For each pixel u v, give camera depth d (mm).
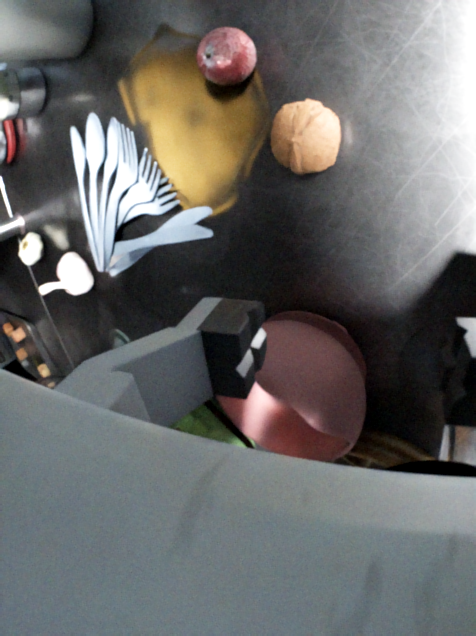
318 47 147
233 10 156
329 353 197
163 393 63
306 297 241
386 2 113
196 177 238
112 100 243
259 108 186
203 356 67
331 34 139
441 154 144
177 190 255
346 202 189
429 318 193
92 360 56
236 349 64
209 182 235
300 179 198
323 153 158
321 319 240
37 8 157
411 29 115
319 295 234
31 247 413
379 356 229
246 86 182
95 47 221
